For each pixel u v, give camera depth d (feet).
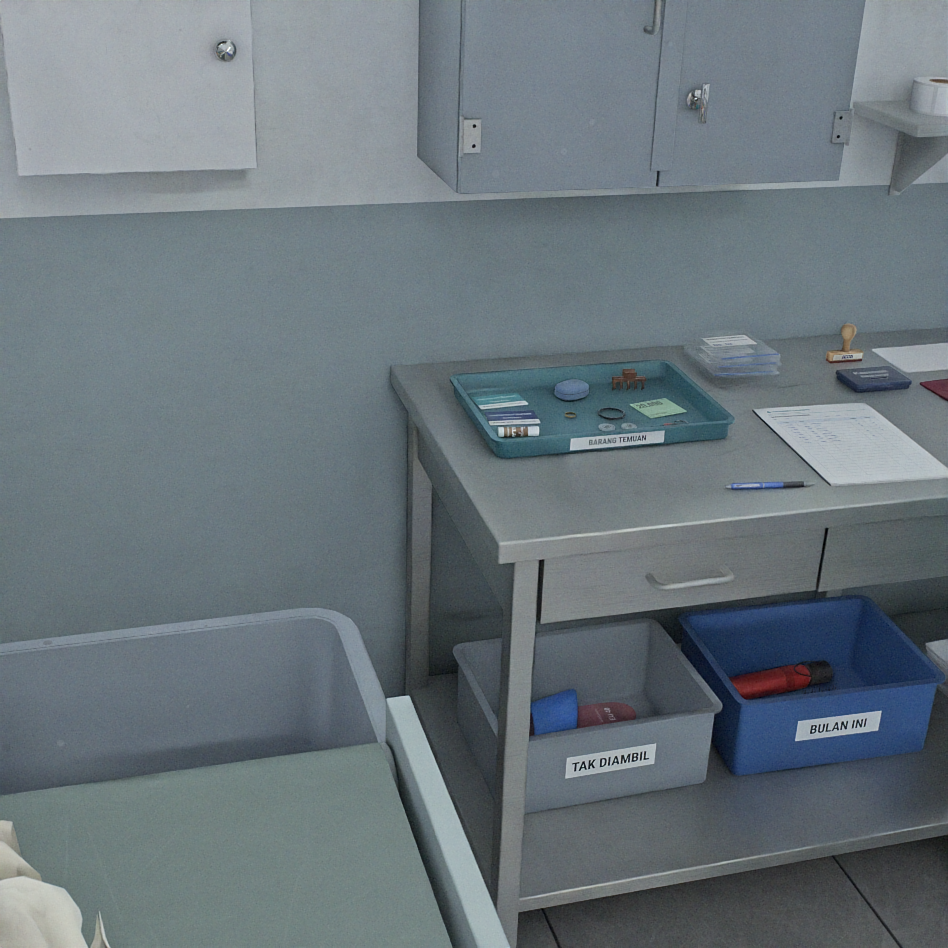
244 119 6.726
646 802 7.898
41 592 8.073
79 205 7.172
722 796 7.970
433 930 4.263
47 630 8.192
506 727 6.616
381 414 8.180
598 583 6.431
